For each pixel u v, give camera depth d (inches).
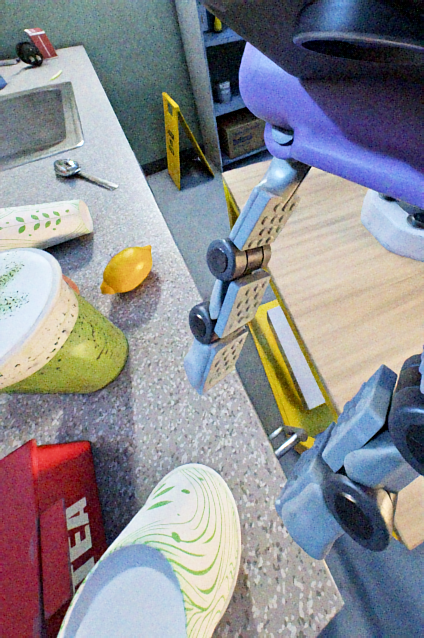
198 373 3.12
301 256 12.69
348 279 11.67
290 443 11.09
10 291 5.85
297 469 2.51
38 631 4.41
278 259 12.66
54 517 5.36
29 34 39.37
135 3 49.76
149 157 73.36
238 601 6.12
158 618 3.80
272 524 6.90
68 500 6.36
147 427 8.50
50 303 5.63
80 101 28.93
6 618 4.51
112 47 52.45
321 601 6.05
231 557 5.97
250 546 6.67
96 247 13.99
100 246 14.02
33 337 5.22
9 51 45.39
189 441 8.19
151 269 12.78
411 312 10.48
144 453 8.06
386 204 12.38
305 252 12.84
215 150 71.14
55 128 35.44
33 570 4.85
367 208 13.17
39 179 18.82
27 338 5.13
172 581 4.01
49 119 34.47
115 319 11.12
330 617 5.90
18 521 5.29
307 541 2.17
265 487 7.38
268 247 3.03
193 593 4.02
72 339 6.70
